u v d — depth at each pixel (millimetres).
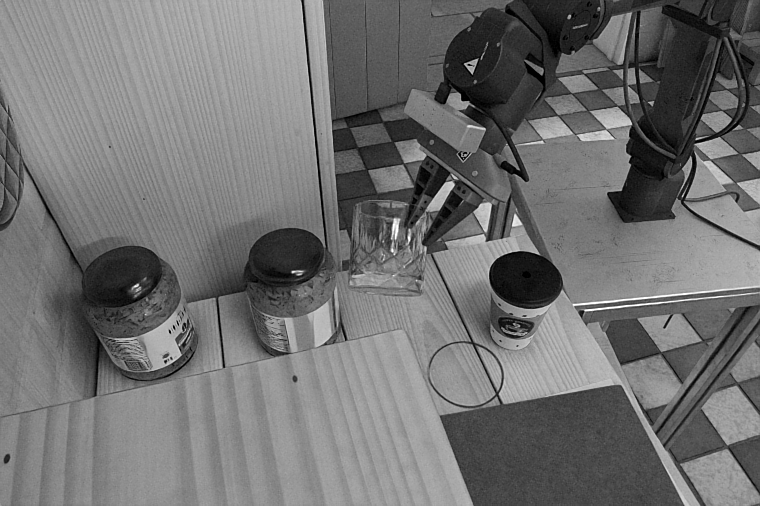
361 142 2435
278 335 668
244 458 158
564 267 905
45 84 554
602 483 596
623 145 1133
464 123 511
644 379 1629
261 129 657
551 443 628
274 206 740
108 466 156
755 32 2881
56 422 165
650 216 981
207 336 737
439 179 616
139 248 647
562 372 698
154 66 572
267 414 168
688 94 805
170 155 648
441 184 623
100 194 658
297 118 659
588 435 634
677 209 1000
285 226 769
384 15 2296
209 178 684
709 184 1048
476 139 521
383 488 152
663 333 1740
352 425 165
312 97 649
